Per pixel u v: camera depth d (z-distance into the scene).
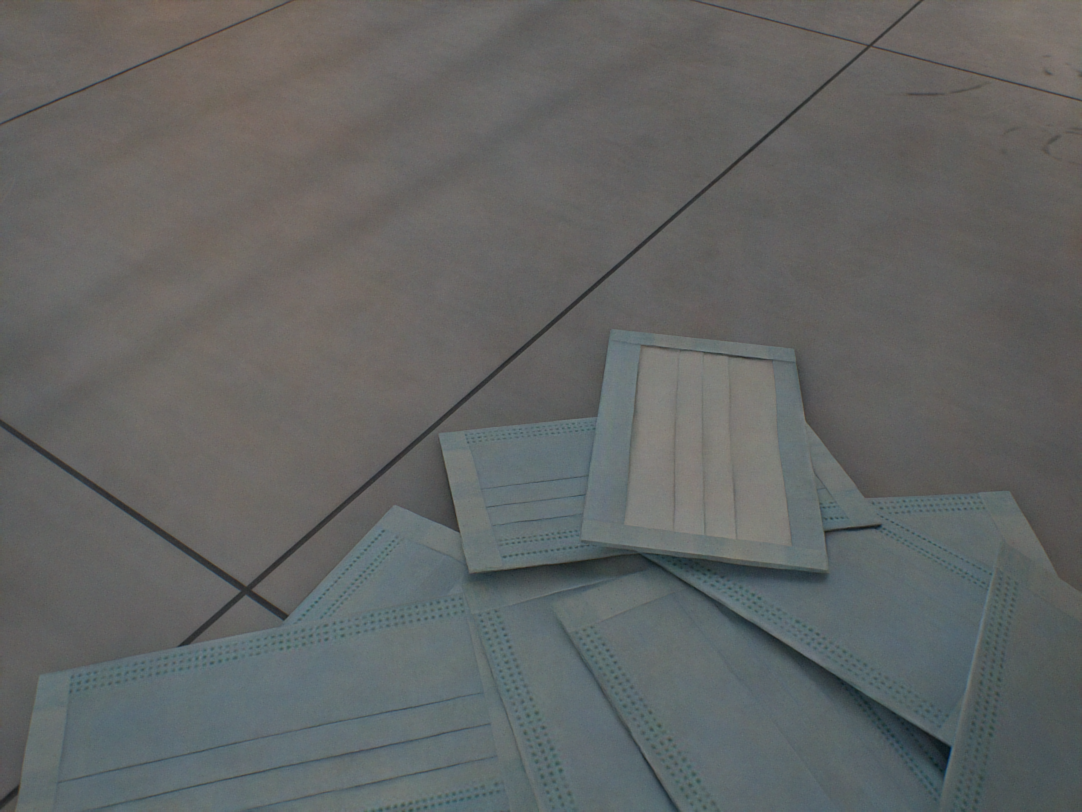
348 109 0.743
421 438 0.491
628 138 0.714
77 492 0.463
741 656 0.377
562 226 0.630
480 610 0.391
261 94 0.760
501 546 0.405
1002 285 0.587
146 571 0.430
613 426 0.468
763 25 0.862
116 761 0.352
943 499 0.461
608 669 0.368
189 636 0.406
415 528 0.436
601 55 0.815
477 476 0.443
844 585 0.397
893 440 0.492
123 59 0.803
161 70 0.789
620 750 0.349
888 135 0.720
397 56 0.811
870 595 0.393
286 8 0.882
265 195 0.654
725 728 0.352
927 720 0.345
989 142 0.713
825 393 0.517
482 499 0.429
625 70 0.795
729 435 0.469
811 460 0.454
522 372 0.527
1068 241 0.622
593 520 0.409
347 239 0.617
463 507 0.424
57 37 0.833
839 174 0.679
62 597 0.420
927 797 0.340
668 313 0.565
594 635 0.379
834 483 0.447
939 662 0.366
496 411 0.505
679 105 0.752
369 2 0.893
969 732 0.335
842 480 0.449
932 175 0.679
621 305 0.570
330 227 0.627
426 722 0.361
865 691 0.355
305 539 0.444
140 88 0.766
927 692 0.355
